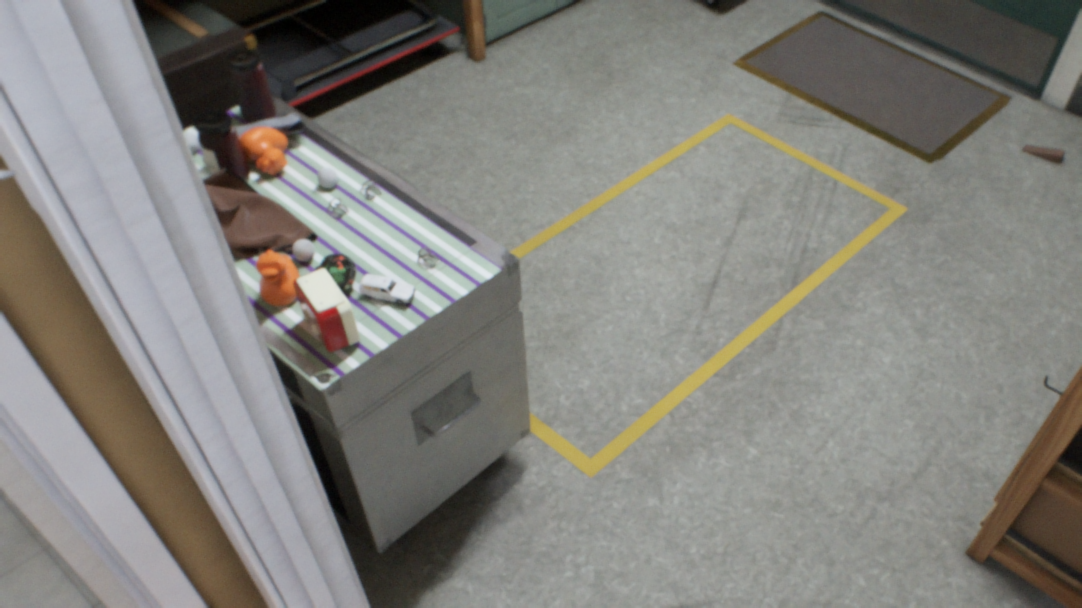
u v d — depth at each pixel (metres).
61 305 0.930
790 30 3.436
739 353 2.394
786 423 2.256
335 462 1.661
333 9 3.124
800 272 2.604
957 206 2.834
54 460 1.012
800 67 3.276
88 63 0.679
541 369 2.321
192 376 0.920
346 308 1.435
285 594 1.259
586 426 2.215
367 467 1.657
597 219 2.698
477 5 3.042
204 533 1.286
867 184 2.878
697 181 2.839
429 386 1.666
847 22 3.505
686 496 2.104
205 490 1.069
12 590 1.868
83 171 0.721
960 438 2.257
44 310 0.920
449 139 2.902
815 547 2.039
